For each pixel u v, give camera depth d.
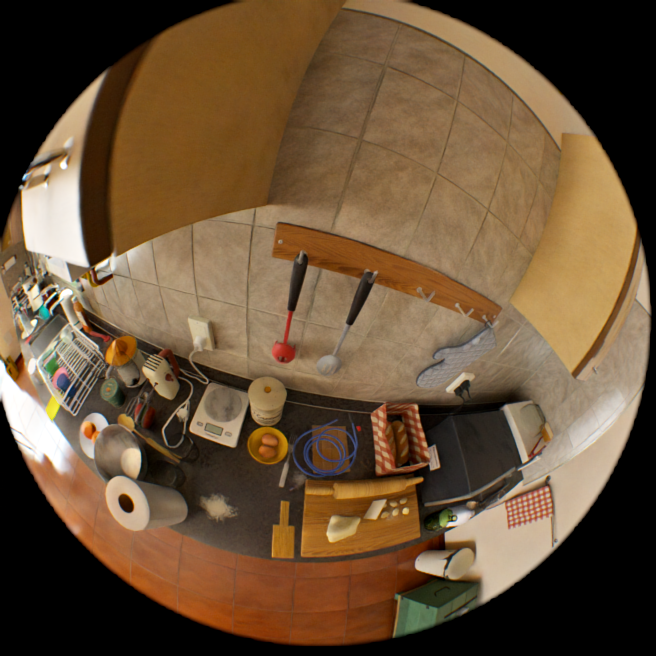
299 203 0.290
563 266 0.170
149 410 0.381
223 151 0.111
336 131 0.206
